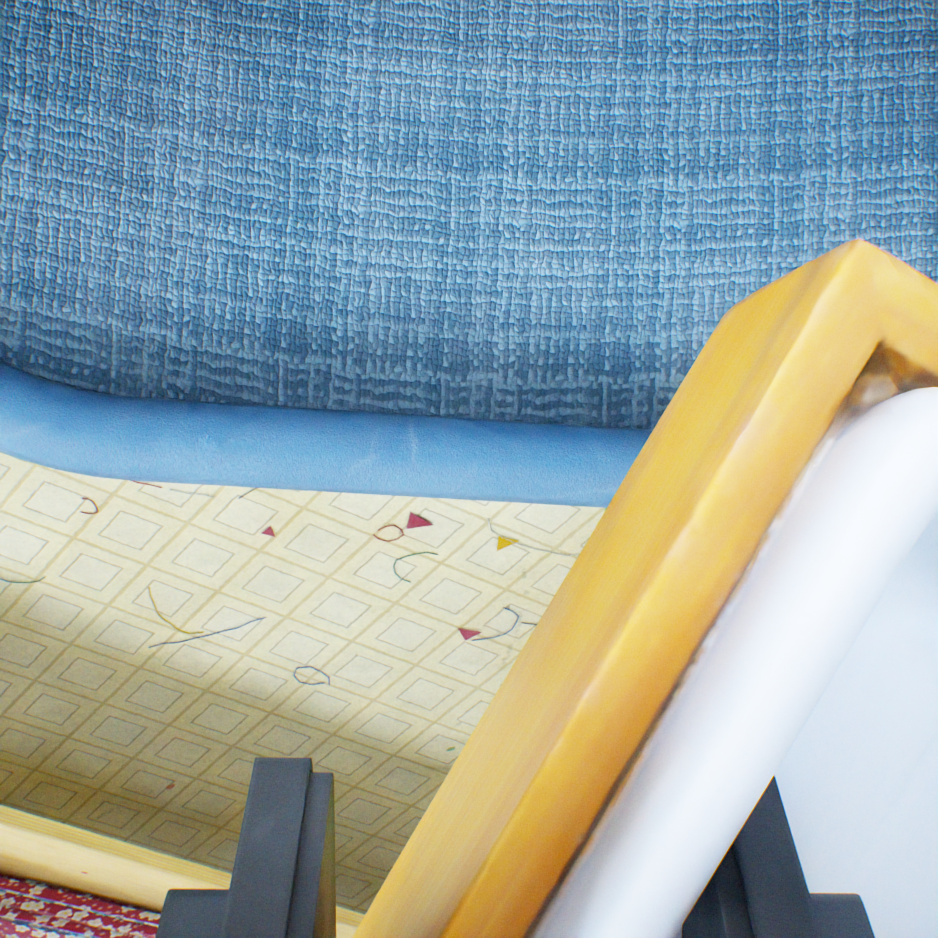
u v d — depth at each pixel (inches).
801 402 6.89
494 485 21.77
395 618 76.96
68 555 73.39
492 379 22.96
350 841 89.47
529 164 23.12
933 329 6.98
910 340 6.96
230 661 78.76
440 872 7.58
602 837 7.16
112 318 22.08
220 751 83.60
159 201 22.33
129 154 22.28
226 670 79.21
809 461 6.99
